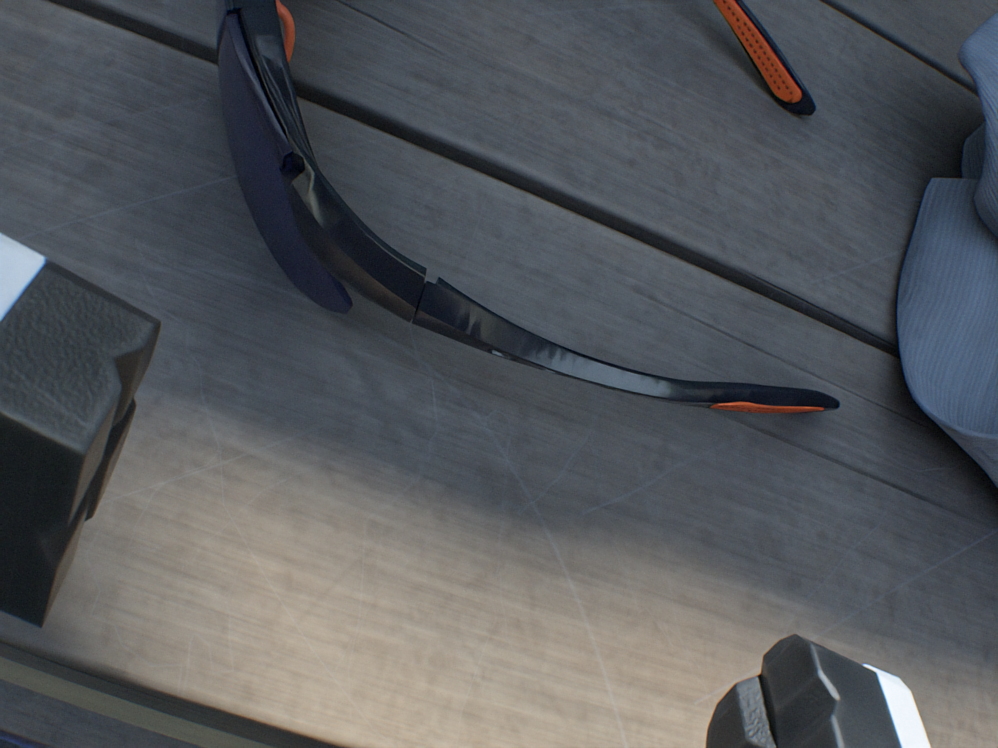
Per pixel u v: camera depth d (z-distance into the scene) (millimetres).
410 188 194
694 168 228
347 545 158
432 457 171
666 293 208
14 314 57
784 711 82
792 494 198
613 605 172
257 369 165
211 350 163
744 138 240
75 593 139
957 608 203
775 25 268
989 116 214
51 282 61
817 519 198
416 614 158
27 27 176
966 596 205
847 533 200
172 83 183
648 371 197
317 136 190
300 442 163
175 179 174
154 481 151
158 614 142
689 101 238
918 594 200
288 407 165
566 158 214
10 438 52
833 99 263
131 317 63
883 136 266
